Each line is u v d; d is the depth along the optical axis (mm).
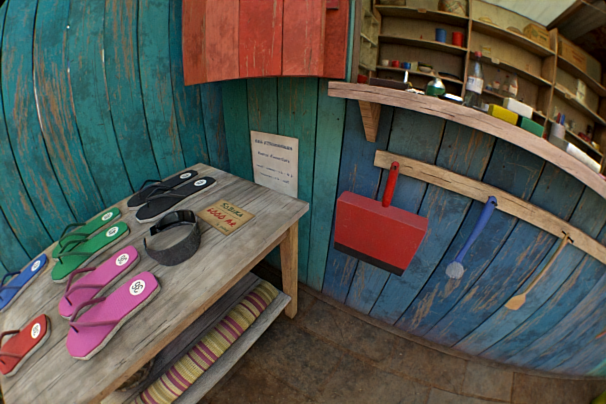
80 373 122
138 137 570
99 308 218
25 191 236
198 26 384
